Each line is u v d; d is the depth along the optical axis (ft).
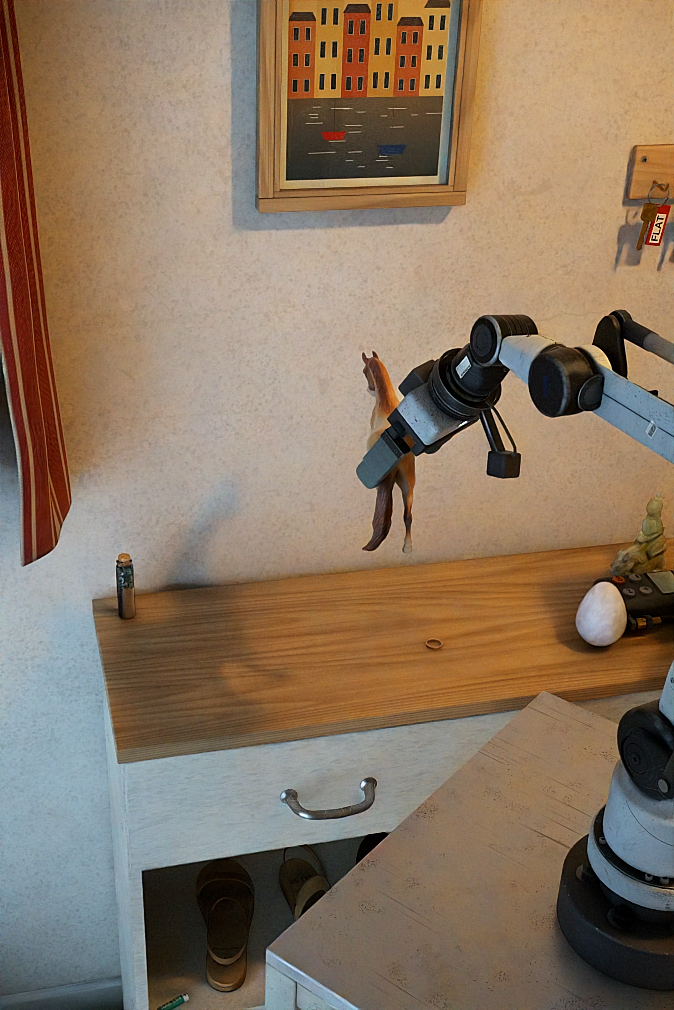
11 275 4.220
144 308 4.920
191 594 5.479
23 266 4.255
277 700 4.868
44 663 5.585
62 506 4.946
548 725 4.676
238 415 5.240
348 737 4.845
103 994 6.588
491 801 4.314
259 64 4.502
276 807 4.925
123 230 4.754
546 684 5.017
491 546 5.885
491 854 4.099
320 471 5.465
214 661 5.069
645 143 5.109
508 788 4.373
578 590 5.617
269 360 5.156
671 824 3.481
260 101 4.560
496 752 4.535
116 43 4.433
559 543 5.975
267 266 4.962
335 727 4.787
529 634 5.310
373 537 4.353
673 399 5.742
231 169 4.744
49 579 5.389
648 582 5.435
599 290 5.379
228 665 5.049
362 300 5.131
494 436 4.008
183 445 5.243
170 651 5.116
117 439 5.157
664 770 3.298
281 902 6.075
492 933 3.816
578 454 5.758
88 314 4.876
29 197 4.419
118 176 4.654
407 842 4.132
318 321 5.127
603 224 5.235
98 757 5.906
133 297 4.888
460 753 5.030
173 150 4.658
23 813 5.954
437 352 5.329
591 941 3.686
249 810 4.898
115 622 5.277
